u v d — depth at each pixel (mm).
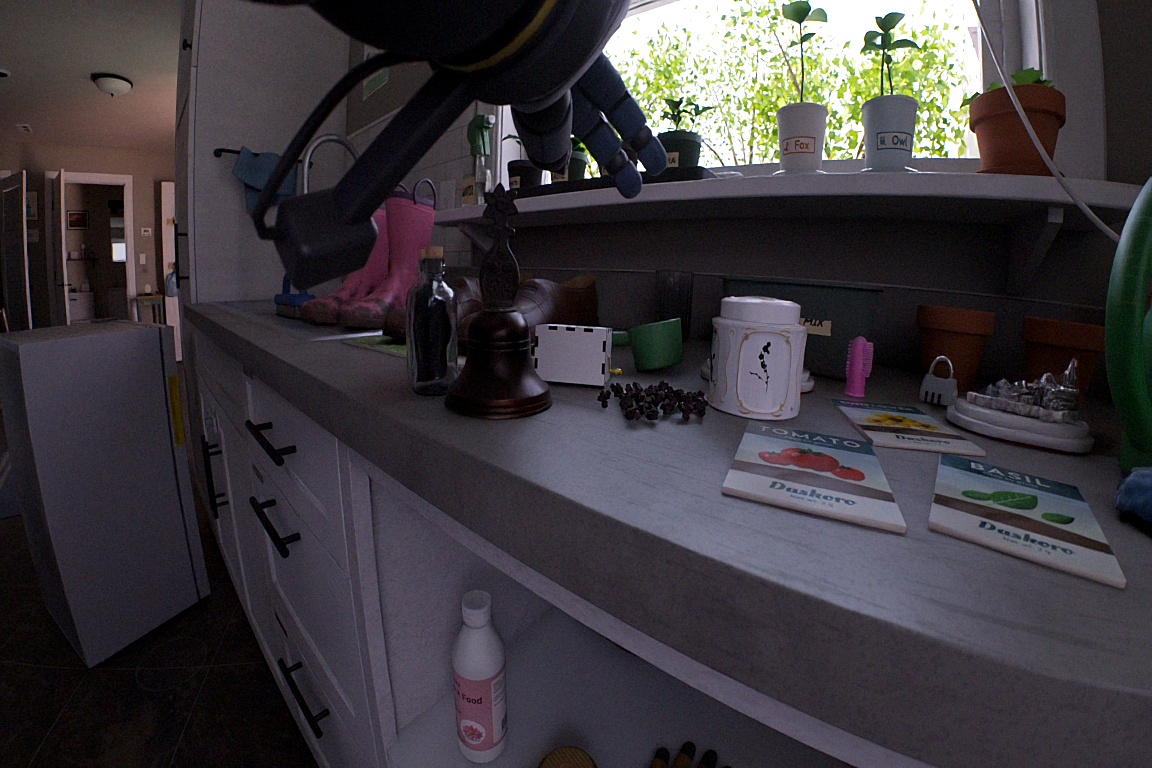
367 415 306
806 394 385
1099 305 391
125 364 1020
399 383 368
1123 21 312
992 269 480
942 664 98
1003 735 86
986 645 93
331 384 352
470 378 302
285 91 1412
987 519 152
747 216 683
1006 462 218
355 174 112
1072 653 81
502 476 213
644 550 163
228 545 1231
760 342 299
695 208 654
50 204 3623
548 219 875
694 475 213
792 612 127
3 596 968
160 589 1115
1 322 2969
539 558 201
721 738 489
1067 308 408
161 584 1120
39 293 3640
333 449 425
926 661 101
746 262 711
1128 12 303
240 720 905
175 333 4795
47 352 808
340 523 437
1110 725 64
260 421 677
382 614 456
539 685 572
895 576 129
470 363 307
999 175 354
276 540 529
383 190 114
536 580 241
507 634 641
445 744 474
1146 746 56
